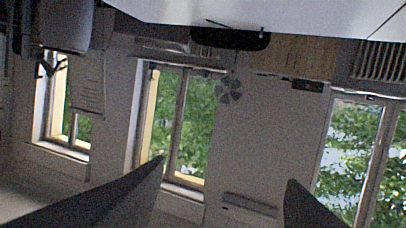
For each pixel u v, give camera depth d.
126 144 3.829
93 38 3.931
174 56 3.452
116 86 3.829
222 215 3.163
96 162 4.063
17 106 4.647
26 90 4.538
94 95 3.282
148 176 0.074
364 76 2.577
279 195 3.066
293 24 0.962
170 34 2.044
